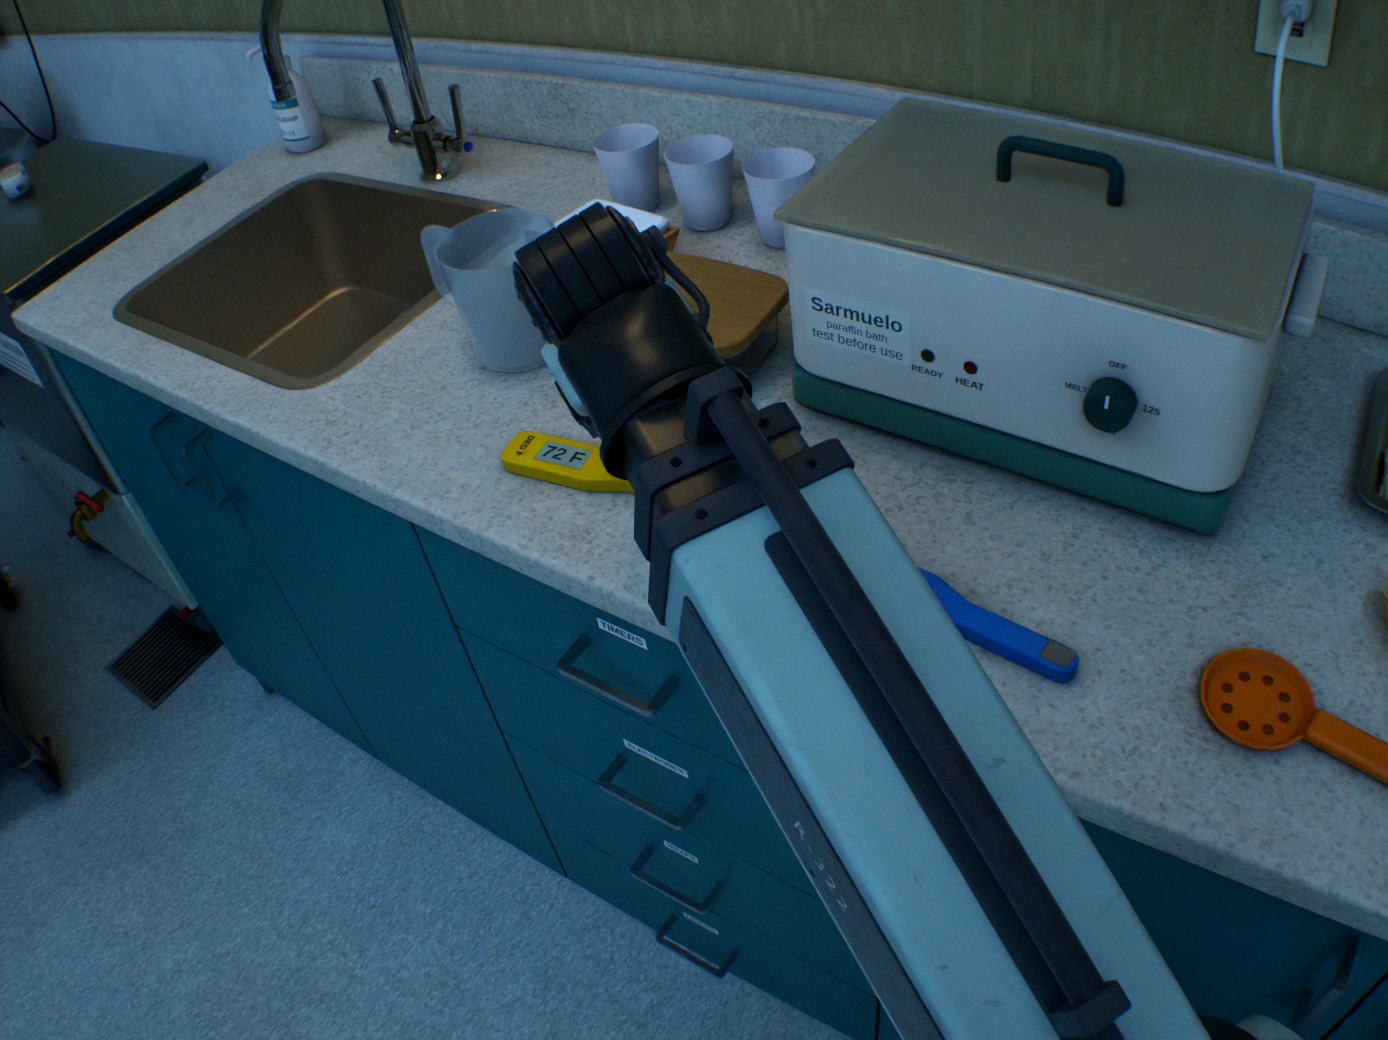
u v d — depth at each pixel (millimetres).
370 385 1066
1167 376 688
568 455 916
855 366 855
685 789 1051
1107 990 353
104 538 2121
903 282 773
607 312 542
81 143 1936
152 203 1659
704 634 464
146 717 1970
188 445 1185
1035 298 714
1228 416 683
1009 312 735
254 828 1757
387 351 1107
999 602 758
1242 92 893
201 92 1892
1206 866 612
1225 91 903
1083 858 404
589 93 1317
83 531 1835
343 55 1590
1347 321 927
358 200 1450
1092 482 791
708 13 1189
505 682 1143
